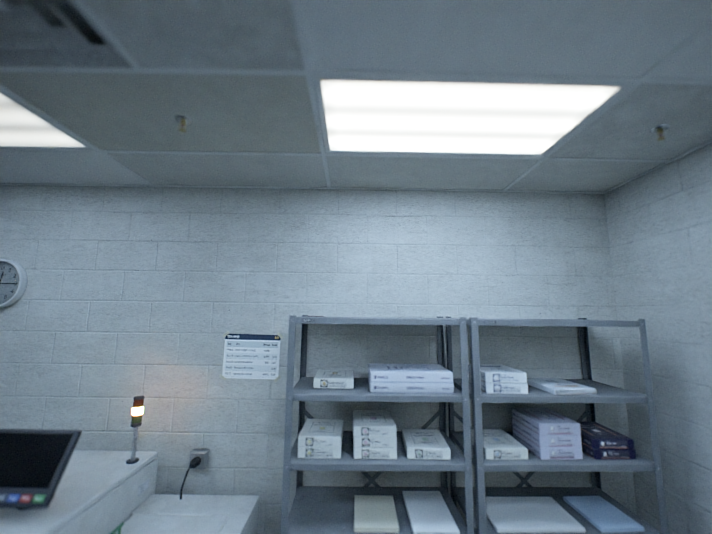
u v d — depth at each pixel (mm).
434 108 1359
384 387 1659
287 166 1915
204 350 2079
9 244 2166
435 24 962
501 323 1666
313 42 1032
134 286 2134
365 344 2096
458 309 2137
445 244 2201
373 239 2200
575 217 2240
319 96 1285
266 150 1730
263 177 2076
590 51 1052
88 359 2062
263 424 2017
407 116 1417
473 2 892
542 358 2096
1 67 1140
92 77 1195
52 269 2144
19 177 2110
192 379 2052
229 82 1217
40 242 2170
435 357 2089
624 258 2090
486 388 1673
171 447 1990
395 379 1666
